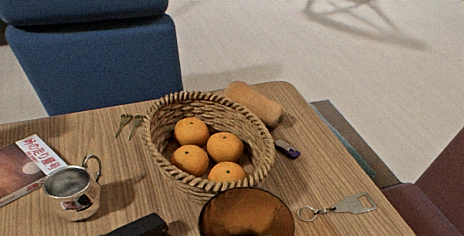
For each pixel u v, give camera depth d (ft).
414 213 3.030
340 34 5.883
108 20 2.941
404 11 6.719
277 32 5.754
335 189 1.820
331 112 4.411
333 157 1.976
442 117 4.555
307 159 1.949
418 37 6.034
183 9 6.051
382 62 5.373
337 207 1.721
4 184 1.624
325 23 6.116
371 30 6.074
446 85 5.079
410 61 5.462
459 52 5.781
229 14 6.059
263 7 6.355
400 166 3.885
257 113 2.018
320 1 6.732
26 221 1.557
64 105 3.279
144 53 3.167
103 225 1.574
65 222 1.569
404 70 5.266
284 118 2.171
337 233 1.643
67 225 1.559
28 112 4.001
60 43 2.854
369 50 5.593
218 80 4.707
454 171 2.972
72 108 3.330
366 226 1.682
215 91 2.303
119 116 2.069
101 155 1.852
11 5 2.518
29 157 1.745
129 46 3.070
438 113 4.606
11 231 1.518
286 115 2.193
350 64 5.256
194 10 6.058
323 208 1.708
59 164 1.730
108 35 2.945
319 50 5.464
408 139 4.204
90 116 2.050
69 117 2.031
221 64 4.977
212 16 5.959
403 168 3.868
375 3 6.871
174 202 1.687
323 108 4.452
